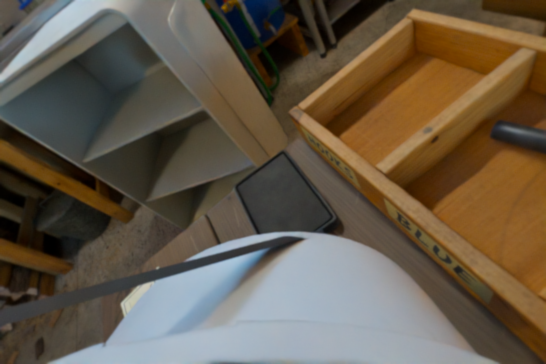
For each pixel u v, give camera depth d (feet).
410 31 0.985
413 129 0.897
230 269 0.178
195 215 4.470
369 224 0.835
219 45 3.034
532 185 0.672
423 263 0.719
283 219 0.931
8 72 2.345
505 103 0.774
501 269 0.509
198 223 1.160
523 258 0.610
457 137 0.767
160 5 2.244
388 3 5.369
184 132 4.235
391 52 1.002
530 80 0.763
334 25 5.810
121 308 1.111
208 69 2.664
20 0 4.374
